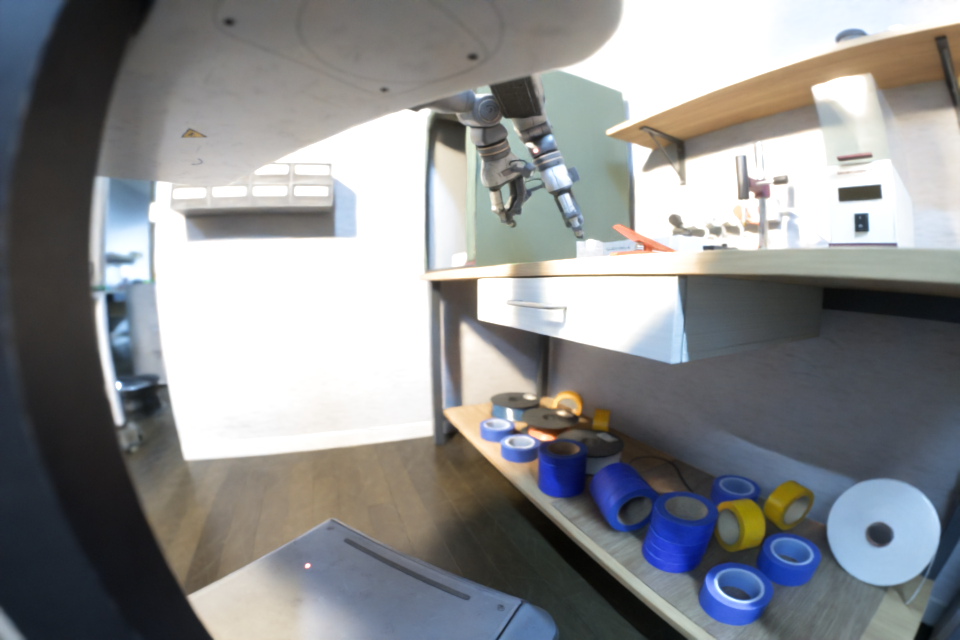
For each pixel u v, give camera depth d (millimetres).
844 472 579
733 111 693
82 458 100
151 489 915
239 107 241
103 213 1200
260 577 417
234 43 157
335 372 1383
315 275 1303
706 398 947
